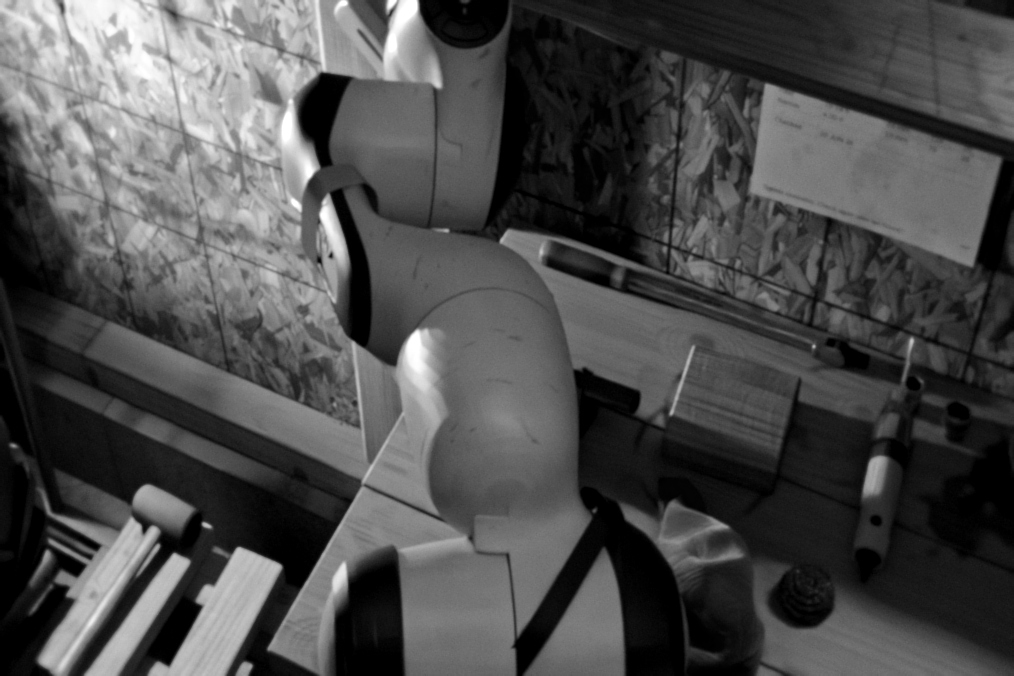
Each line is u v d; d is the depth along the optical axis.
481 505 0.831
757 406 1.764
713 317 1.897
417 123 1.089
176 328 2.639
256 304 2.480
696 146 1.835
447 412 0.834
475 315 0.872
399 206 1.103
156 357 2.674
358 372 2.352
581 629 0.818
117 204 2.494
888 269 1.810
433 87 1.120
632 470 1.762
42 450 2.583
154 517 2.442
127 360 2.671
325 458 2.524
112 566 2.449
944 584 1.654
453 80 1.074
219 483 2.652
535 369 0.847
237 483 2.622
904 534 1.696
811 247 1.846
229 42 2.121
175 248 2.492
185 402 2.616
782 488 1.740
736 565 1.569
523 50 1.873
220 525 2.745
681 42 1.446
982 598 1.642
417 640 0.808
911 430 1.731
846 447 1.775
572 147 1.933
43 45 2.328
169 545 2.472
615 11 1.469
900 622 1.626
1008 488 1.732
